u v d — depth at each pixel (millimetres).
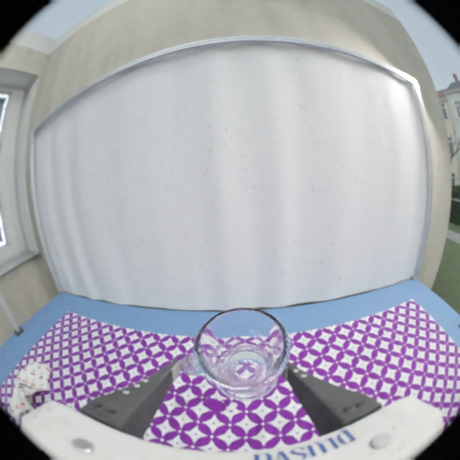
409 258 536
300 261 562
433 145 469
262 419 226
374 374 249
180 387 316
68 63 407
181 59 392
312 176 486
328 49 332
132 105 437
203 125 456
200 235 550
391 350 290
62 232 588
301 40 325
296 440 158
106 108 441
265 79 405
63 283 678
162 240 558
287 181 490
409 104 356
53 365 252
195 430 202
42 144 467
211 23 406
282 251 547
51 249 620
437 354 171
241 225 534
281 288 584
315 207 510
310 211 515
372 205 493
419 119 362
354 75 367
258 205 519
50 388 165
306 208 514
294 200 507
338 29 358
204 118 450
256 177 496
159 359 400
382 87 357
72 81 460
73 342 384
